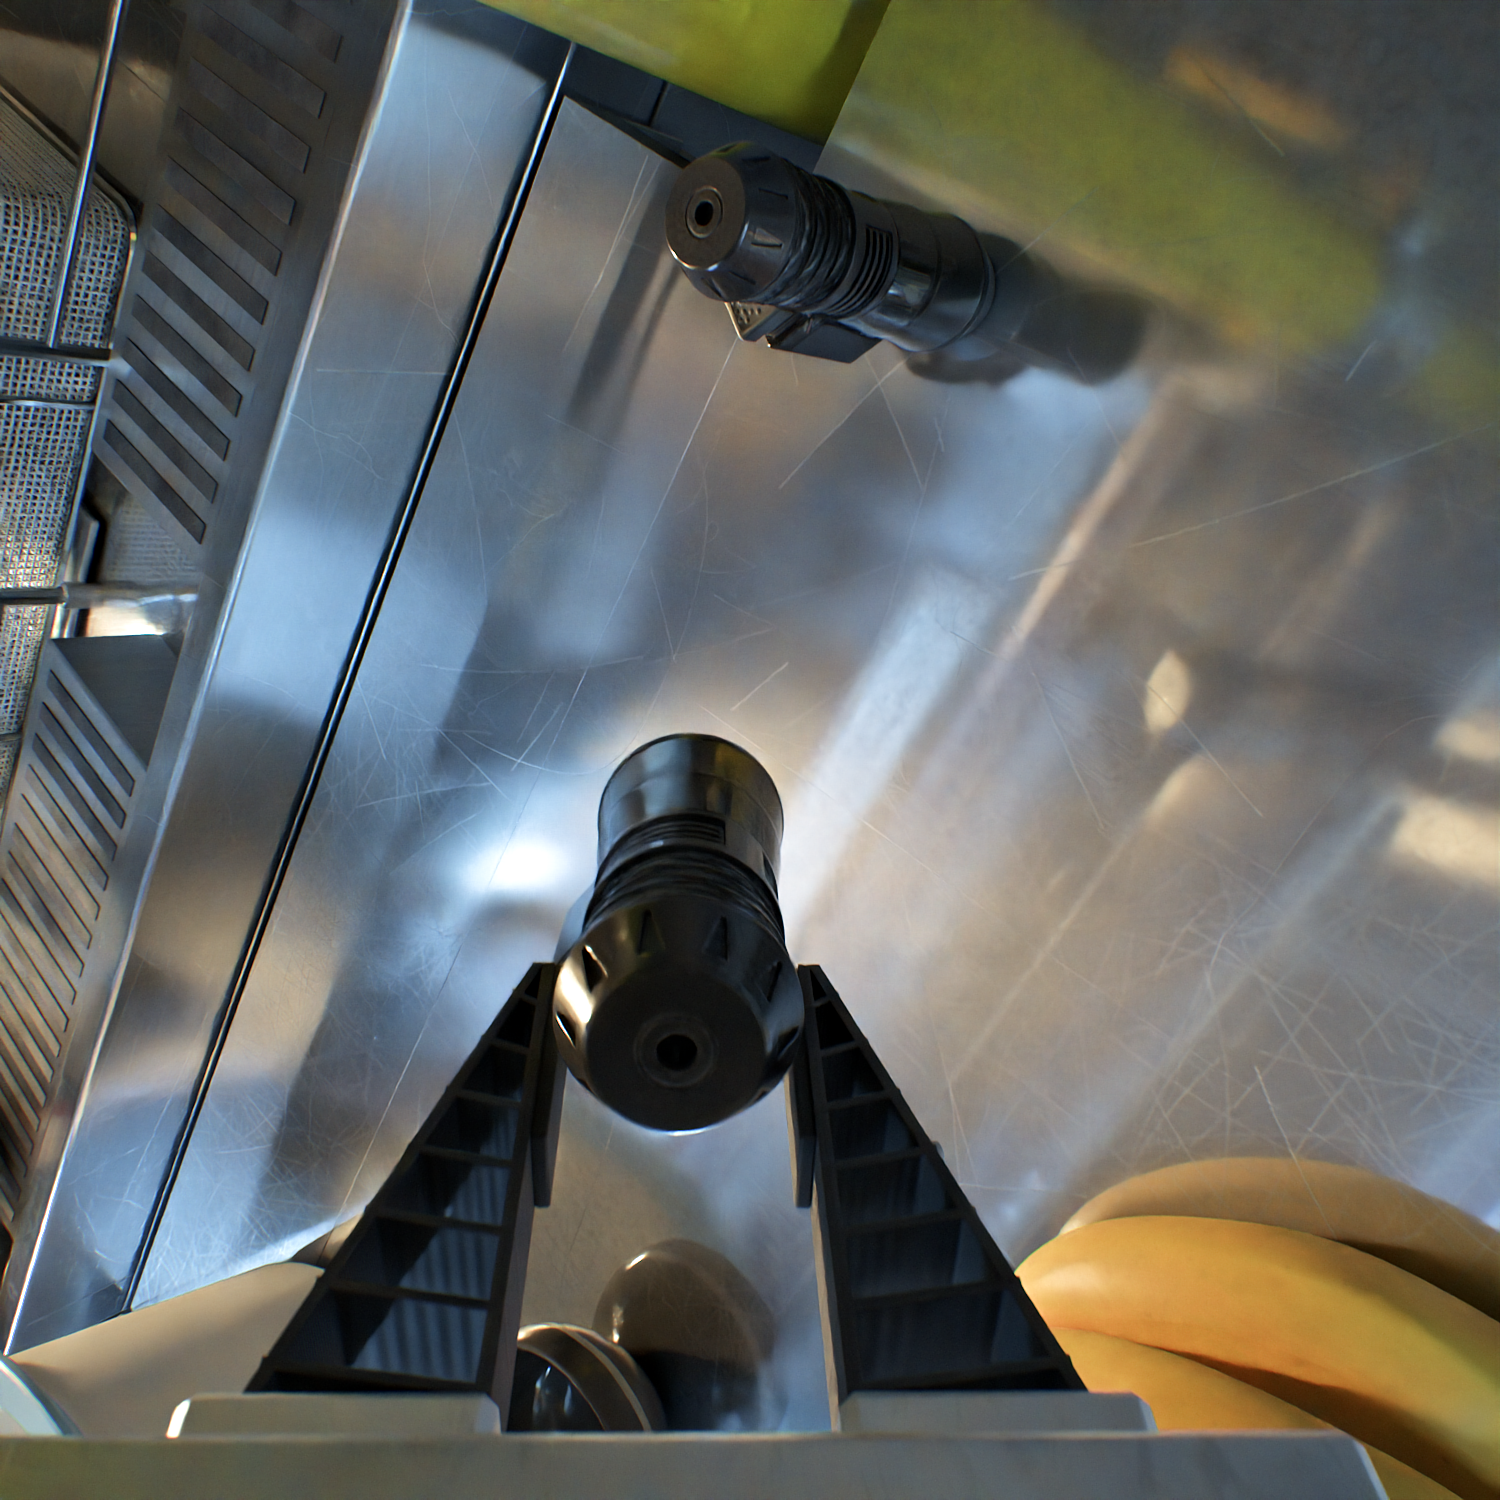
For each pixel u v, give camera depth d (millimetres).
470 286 436
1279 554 293
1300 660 292
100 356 550
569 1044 156
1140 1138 328
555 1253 472
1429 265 268
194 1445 96
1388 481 277
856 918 374
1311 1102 301
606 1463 96
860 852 371
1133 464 311
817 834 380
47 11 585
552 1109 160
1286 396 288
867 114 344
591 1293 462
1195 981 315
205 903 538
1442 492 271
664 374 396
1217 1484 96
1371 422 278
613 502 415
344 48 394
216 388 456
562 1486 94
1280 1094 306
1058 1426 120
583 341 415
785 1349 409
